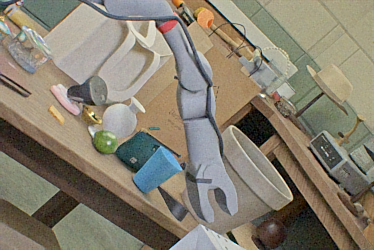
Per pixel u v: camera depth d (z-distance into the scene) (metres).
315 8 5.370
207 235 2.258
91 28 2.637
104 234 4.654
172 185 2.763
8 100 2.135
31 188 4.312
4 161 4.278
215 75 2.858
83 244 4.345
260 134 5.572
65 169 2.363
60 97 2.429
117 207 2.507
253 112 5.665
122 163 2.510
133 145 2.502
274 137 4.794
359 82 5.358
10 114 2.123
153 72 2.725
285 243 5.170
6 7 2.487
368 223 4.662
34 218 2.953
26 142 2.268
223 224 2.700
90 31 2.635
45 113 2.283
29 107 2.218
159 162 2.446
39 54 2.383
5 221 2.766
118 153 2.504
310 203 4.533
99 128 2.566
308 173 4.547
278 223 4.843
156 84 2.834
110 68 2.649
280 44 5.435
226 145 2.663
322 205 4.494
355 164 4.780
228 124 4.795
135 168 2.556
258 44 5.325
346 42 5.523
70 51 2.644
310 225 5.136
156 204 2.498
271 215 5.166
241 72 2.895
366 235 4.251
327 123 5.356
